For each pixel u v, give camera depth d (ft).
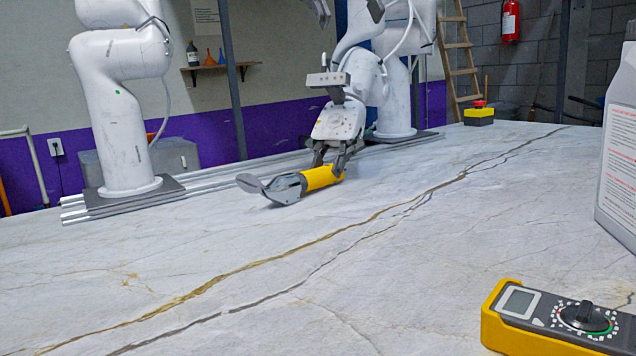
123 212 2.625
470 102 15.486
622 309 1.271
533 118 12.575
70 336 1.380
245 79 11.748
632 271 1.471
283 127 12.665
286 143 12.819
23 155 9.251
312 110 13.119
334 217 2.235
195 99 11.090
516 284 1.256
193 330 1.354
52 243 2.218
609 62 11.439
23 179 9.329
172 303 1.527
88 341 1.345
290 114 12.718
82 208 2.800
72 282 1.758
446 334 1.228
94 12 2.579
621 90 1.615
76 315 1.503
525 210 2.102
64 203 2.830
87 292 1.662
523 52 13.394
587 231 1.810
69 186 9.843
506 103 13.614
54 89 9.354
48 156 9.510
